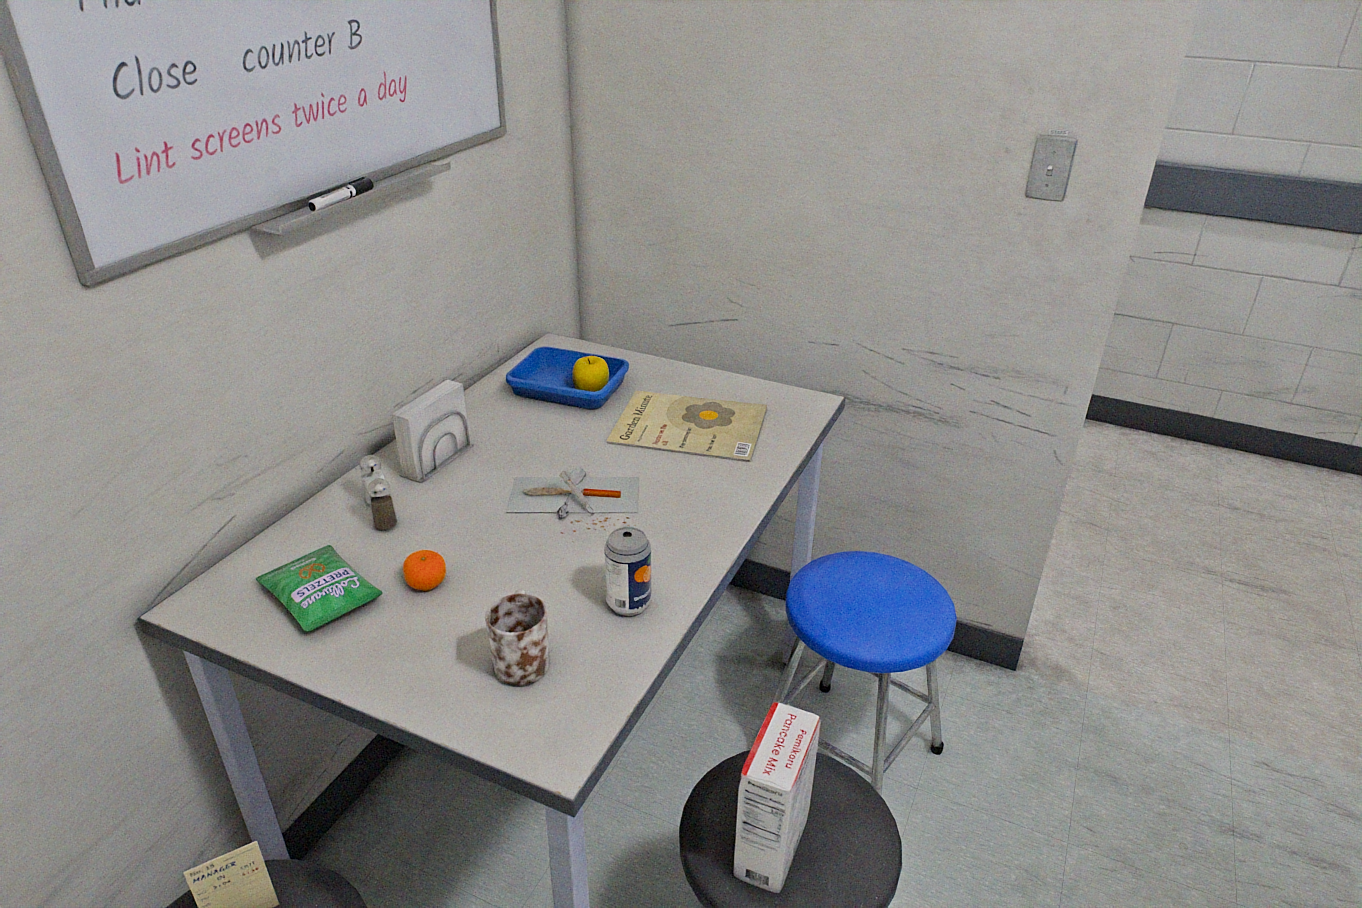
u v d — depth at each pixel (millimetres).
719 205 2046
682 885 1795
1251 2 2613
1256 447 3167
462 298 1893
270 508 1548
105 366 1225
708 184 2034
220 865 1179
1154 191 2919
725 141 1971
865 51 1768
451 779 1999
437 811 1931
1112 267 1762
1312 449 3094
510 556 1466
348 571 1376
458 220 1823
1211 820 1932
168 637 1324
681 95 1964
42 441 1171
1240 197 2828
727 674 2272
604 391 1847
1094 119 1659
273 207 1393
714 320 2190
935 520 2190
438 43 1639
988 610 2246
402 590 1393
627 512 1569
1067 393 1913
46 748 1275
